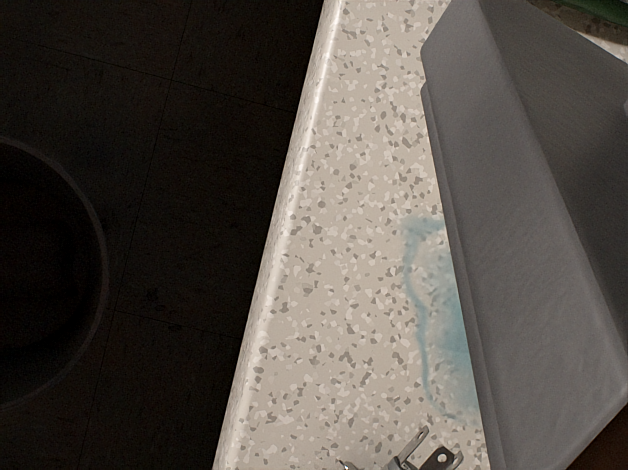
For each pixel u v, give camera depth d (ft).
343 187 1.291
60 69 4.086
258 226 4.248
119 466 4.119
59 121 4.084
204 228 4.202
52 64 4.080
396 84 1.307
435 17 1.319
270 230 1.368
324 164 1.286
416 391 1.308
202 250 4.199
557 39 0.177
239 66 4.238
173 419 4.167
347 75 1.294
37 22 4.069
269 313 1.271
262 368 1.267
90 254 3.958
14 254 3.973
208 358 4.199
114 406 4.118
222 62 4.224
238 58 4.238
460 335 1.319
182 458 4.173
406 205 1.308
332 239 1.287
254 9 4.254
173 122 4.179
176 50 4.185
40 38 4.071
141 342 4.143
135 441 4.134
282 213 1.303
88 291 3.849
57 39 4.085
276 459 1.270
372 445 1.295
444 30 0.176
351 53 1.295
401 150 1.307
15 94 4.048
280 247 1.277
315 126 1.285
